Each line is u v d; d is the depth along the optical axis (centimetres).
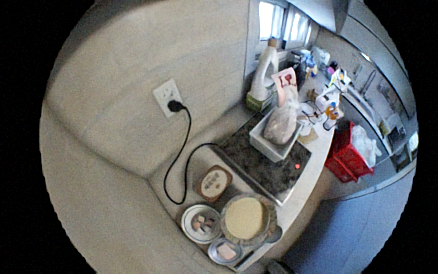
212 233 34.4
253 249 31.1
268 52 37.6
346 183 112.8
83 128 13.1
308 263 39.4
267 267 68.7
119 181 24.1
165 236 23.6
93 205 8.7
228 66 42.6
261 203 38.3
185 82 33.8
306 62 63.4
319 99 38.1
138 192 30.8
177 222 36.7
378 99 66.4
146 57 19.3
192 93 39.1
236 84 54.9
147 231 19.1
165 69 25.7
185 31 21.3
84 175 10.4
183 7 15.0
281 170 44.1
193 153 52.9
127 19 8.4
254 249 31.1
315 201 108.5
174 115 39.2
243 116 63.8
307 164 44.9
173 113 37.2
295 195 42.1
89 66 8.2
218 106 56.1
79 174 8.7
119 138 25.4
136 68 19.1
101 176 16.9
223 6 20.6
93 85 11.7
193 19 19.7
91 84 11.0
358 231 23.4
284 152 42.0
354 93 101.0
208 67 36.2
